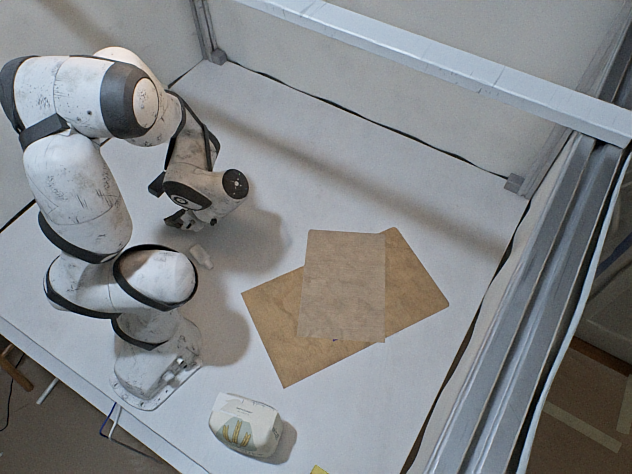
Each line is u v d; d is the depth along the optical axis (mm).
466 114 1314
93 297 789
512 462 323
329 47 1408
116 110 622
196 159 1031
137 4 1362
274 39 1505
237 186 1038
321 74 1504
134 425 1031
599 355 2041
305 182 1390
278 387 1071
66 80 620
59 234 688
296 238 1286
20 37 1120
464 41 1152
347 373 1088
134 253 821
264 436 884
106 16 1286
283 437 1015
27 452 1834
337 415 1039
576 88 1042
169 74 1601
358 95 1484
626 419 1895
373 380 1080
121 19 1333
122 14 1330
